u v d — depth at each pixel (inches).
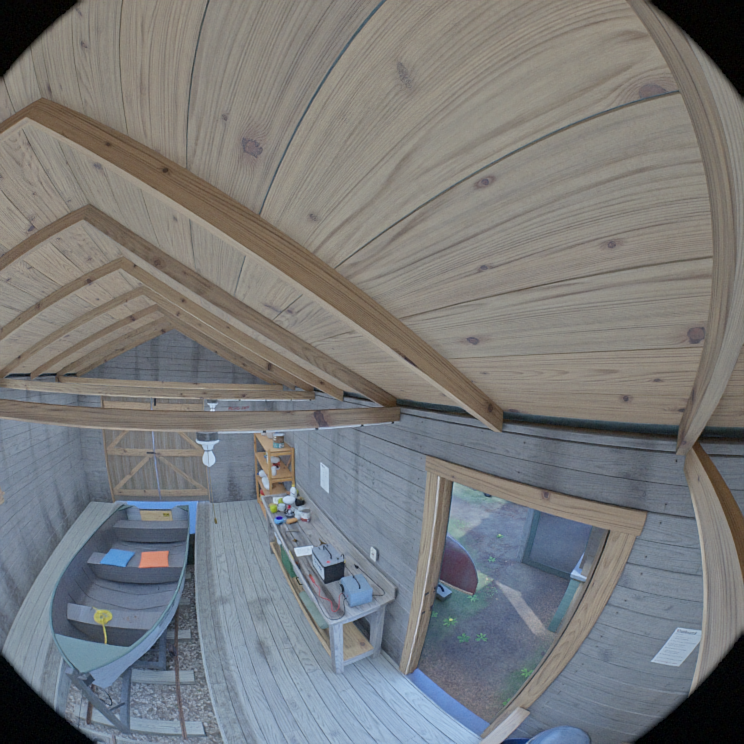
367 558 72.63
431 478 52.42
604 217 8.39
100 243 40.65
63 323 57.02
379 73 7.13
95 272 47.92
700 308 7.36
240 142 12.96
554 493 30.17
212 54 6.34
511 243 13.28
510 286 16.48
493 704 28.94
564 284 13.64
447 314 23.40
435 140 9.63
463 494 199.24
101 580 54.69
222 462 168.71
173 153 14.71
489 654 50.98
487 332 22.95
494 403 38.45
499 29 3.46
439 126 8.84
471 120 7.91
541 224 11.05
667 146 3.33
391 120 9.40
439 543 50.71
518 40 3.57
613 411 22.93
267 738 18.69
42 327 47.48
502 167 9.39
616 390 19.49
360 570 70.76
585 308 14.18
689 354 10.19
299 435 132.04
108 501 118.45
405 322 28.32
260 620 69.36
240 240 19.73
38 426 66.43
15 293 26.33
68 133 8.20
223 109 10.35
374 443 72.93
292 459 137.94
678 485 15.11
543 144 7.26
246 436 179.28
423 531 52.60
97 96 7.02
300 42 6.00
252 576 95.85
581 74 3.49
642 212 6.68
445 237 15.40
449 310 22.68
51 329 53.21
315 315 37.47
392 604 59.56
